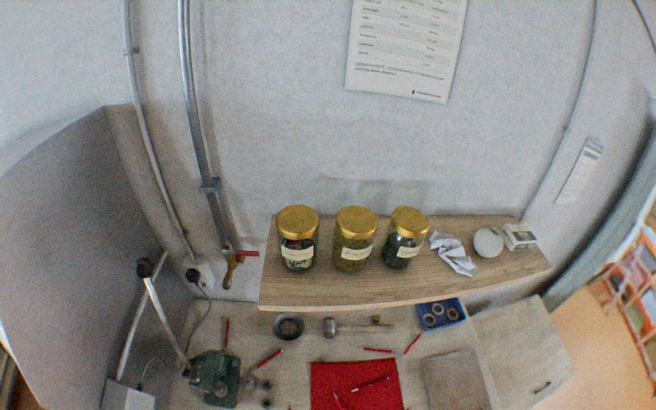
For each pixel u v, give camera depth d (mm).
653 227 1028
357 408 523
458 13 275
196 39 284
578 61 289
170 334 333
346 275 414
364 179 494
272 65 335
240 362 608
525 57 315
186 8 224
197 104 358
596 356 962
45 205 185
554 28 255
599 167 517
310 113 395
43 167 176
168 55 290
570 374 513
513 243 474
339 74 354
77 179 264
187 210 509
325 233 499
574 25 231
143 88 315
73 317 215
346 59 338
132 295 421
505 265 443
